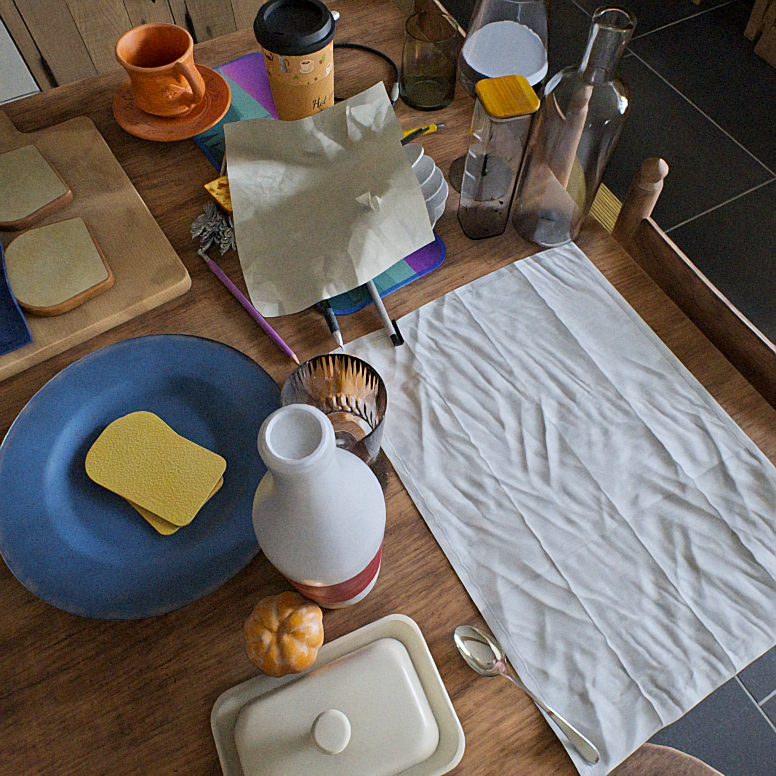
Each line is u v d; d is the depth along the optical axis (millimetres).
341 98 791
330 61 639
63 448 554
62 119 770
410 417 586
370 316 641
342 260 636
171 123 757
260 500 351
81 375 579
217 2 1903
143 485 540
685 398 601
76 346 617
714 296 628
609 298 656
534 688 480
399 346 623
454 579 518
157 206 706
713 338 653
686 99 2204
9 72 1739
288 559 347
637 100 2195
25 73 1761
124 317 625
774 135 2123
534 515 544
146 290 629
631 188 665
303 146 712
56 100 786
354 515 341
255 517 358
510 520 541
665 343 632
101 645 489
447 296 653
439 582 517
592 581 518
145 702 471
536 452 572
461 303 649
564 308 648
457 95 805
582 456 571
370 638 487
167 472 546
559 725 455
